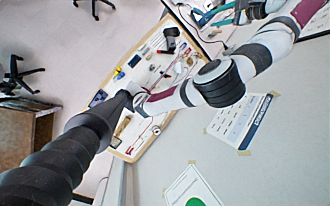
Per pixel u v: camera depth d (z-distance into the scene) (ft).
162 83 2.299
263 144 0.802
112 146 2.123
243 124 1.075
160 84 2.288
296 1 0.326
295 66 0.940
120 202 1.410
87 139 0.214
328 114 0.572
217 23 0.969
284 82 0.951
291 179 0.547
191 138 1.633
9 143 2.282
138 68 2.076
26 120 2.372
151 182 1.594
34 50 3.124
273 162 0.673
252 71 0.360
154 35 2.063
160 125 2.444
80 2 3.366
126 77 2.026
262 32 0.345
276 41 0.299
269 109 0.933
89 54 3.845
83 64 3.829
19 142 2.369
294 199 0.488
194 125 1.790
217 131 1.316
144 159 2.281
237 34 2.633
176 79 2.396
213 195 0.843
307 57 0.884
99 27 3.784
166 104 0.726
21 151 2.413
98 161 4.638
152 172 1.760
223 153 1.055
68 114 3.903
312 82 0.745
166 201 1.148
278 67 1.104
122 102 0.799
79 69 3.806
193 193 0.993
